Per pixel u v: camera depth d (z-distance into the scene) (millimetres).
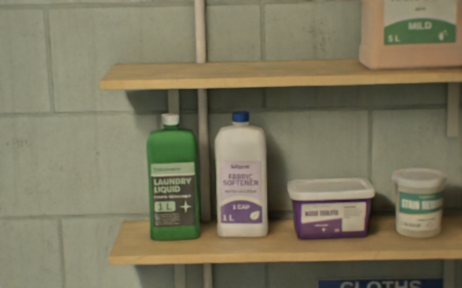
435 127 2114
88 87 2104
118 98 2108
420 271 2183
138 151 2133
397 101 2103
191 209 2006
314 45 2080
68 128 2124
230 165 1995
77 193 2154
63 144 2131
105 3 2066
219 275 2191
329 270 2185
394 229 2055
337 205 1980
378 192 2146
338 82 1852
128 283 2197
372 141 2122
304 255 1925
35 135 2128
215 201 2154
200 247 1969
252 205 2008
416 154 2127
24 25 2078
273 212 2158
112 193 2153
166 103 2110
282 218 2152
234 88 2101
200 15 2045
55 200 2158
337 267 2183
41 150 2135
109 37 2081
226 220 2020
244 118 1987
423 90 2097
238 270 2188
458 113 2101
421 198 1974
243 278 2191
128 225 2129
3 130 2126
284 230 2066
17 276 2196
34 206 2162
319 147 2126
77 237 2176
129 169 2141
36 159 2139
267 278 2191
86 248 2181
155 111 2113
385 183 2141
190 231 2015
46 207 2162
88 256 2185
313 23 2070
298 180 2063
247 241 1999
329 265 2183
